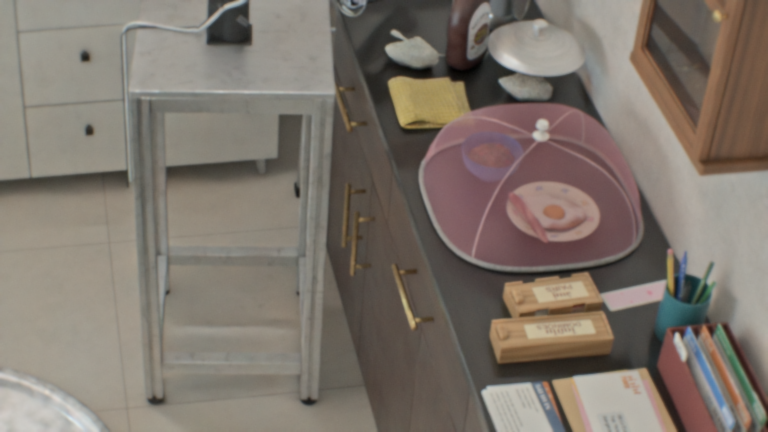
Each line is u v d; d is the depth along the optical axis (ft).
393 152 8.958
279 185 13.137
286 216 12.804
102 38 11.764
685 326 7.496
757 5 6.482
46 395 7.137
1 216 12.535
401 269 9.098
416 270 8.655
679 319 7.635
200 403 11.001
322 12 9.981
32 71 11.816
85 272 12.052
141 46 9.508
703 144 6.968
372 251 9.964
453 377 8.003
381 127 9.162
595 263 8.236
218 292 11.981
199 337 11.555
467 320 7.833
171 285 12.006
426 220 8.468
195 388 11.119
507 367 7.575
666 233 8.526
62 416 7.120
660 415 7.357
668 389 7.509
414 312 8.834
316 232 9.988
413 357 8.964
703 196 7.959
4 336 11.391
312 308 10.444
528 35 9.222
